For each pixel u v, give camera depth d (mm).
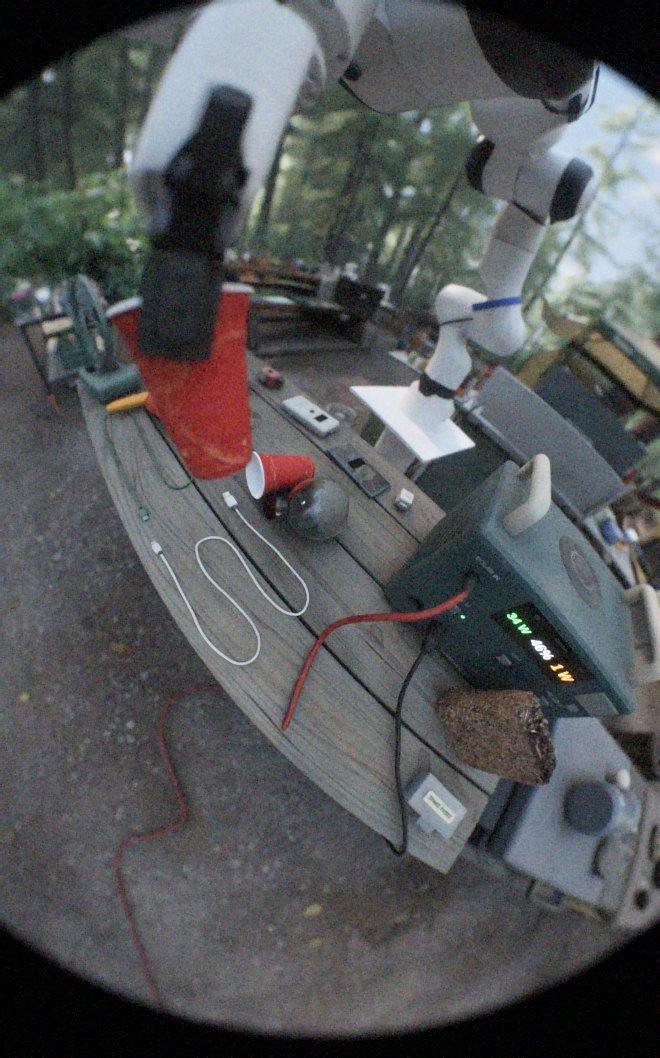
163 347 77
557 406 785
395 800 204
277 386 621
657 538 1633
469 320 444
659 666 120
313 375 2460
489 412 993
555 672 190
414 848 164
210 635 275
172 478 385
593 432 714
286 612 318
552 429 821
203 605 293
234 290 85
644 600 186
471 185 206
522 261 285
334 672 292
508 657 235
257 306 1966
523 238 246
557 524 258
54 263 1724
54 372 1109
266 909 308
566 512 915
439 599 279
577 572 213
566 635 170
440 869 143
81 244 1813
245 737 726
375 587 382
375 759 235
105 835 329
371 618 230
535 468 231
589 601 192
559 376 720
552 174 113
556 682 193
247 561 347
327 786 205
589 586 207
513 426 943
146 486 361
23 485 914
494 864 306
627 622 199
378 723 264
